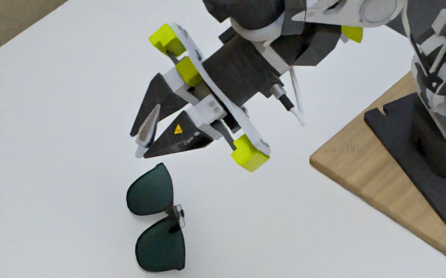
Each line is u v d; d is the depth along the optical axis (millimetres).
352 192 1152
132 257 1116
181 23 1329
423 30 2527
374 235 1116
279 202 1149
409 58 1272
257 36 889
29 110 1253
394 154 1155
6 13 1426
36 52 1313
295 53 921
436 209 1110
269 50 912
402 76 1254
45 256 1122
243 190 1162
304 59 930
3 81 1286
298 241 1117
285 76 1263
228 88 926
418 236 1112
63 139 1221
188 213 1147
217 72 925
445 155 1100
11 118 1247
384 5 887
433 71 1023
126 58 1296
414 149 1156
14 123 1242
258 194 1157
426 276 1082
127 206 1152
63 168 1195
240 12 866
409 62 1267
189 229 1134
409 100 1201
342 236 1118
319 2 862
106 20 1341
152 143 956
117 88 1266
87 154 1205
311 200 1148
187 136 926
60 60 1302
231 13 874
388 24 2545
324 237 1118
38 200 1169
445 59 1006
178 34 969
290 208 1143
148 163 1192
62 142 1219
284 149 1194
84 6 1361
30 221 1152
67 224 1146
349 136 1184
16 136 1229
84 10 1356
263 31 884
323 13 877
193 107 933
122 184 1176
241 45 920
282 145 1197
